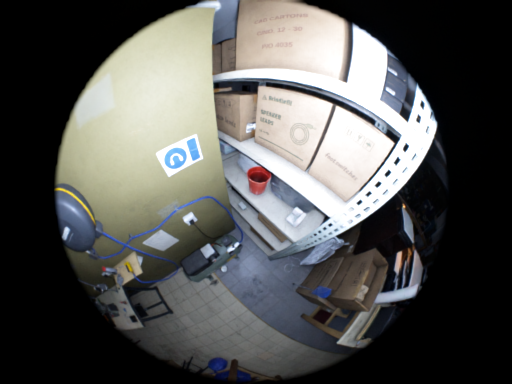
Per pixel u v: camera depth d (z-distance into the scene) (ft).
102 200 0.774
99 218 0.760
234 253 3.492
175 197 1.994
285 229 2.278
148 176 1.345
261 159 1.592
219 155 2.180
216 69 1.663
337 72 0.423
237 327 2.532
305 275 4.180
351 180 0.992
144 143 1.040
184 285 3.579
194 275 2.698
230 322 2.692
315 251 1.706
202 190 2.446
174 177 1.738
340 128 0.821
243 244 5.166
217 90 2.110
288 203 2.555
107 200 0.861
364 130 0.637
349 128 0.749
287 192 2.396
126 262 1.369
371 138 0.616
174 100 0.981
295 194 2.301
